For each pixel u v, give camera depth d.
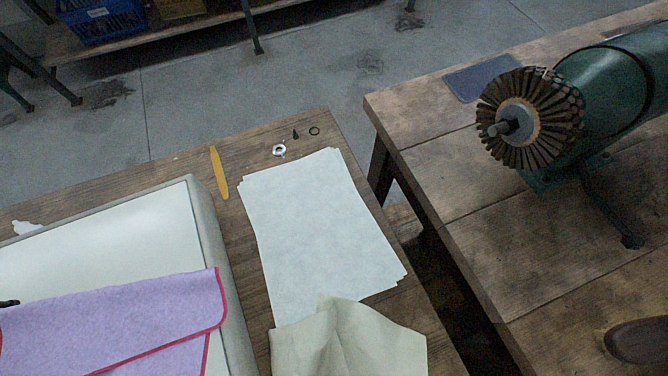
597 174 0.507
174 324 0.322
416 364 0.326
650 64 0.306
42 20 1.846
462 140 0.549
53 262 0.360
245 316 0.394
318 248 0.431
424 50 1.944
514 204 0.484
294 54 1.955
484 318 0.515
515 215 0.475
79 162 1.577
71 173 1.545
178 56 1.972
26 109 1.738
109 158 1.585
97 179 0.502
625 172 0.508
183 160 0.517
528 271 0.432
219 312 0.327
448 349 0.370
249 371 0.328
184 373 0.300
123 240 0.372
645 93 0.308
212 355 0.309
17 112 1.762
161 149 1.606
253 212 0.461
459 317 0.977
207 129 1.666
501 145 0.381
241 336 0.348
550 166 0.475
